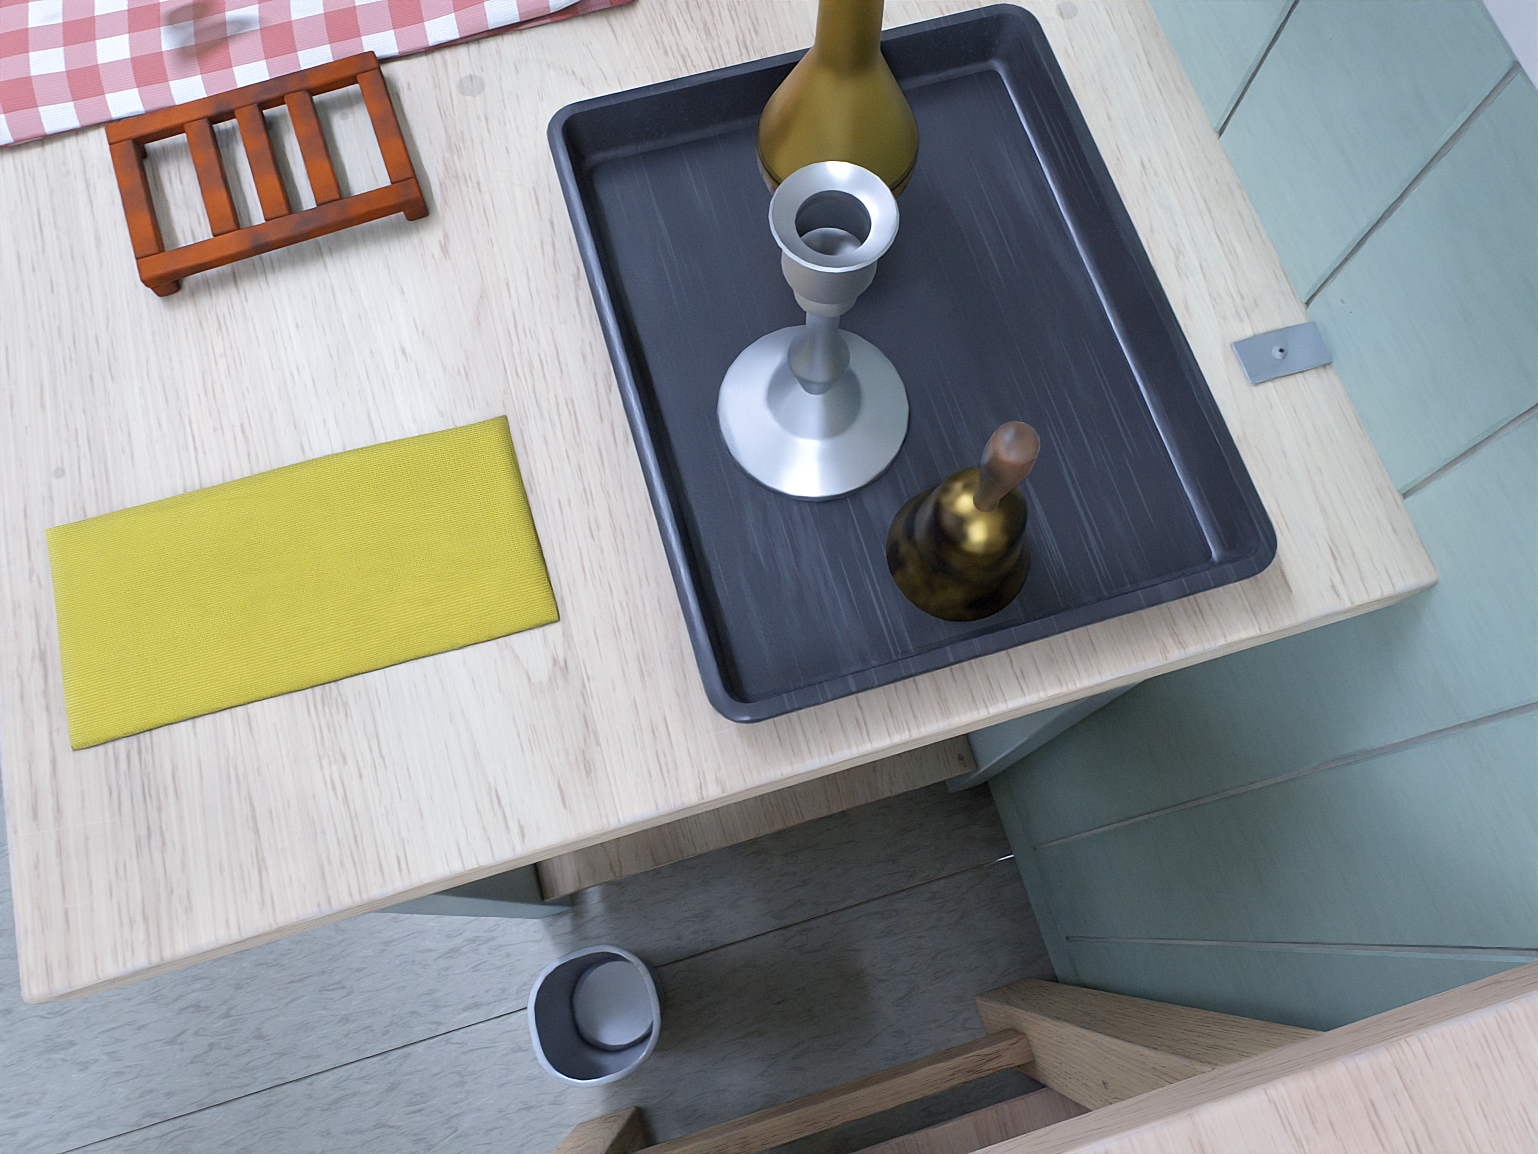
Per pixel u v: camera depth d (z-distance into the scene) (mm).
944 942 1277
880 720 446
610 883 1293
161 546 462
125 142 508
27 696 446
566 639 455
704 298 500
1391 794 543
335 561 461
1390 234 441
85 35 539
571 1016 1234
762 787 448
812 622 454
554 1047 1110
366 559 462
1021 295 502
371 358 493
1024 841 1239
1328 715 579
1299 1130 402
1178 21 540
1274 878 687
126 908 421
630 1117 1151
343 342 496
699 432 480
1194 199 524
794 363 430
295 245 511
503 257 510
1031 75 521
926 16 555
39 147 526
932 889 1295
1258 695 644
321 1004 1250
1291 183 491
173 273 489
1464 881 507
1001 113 533
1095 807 980
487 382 490
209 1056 1232
